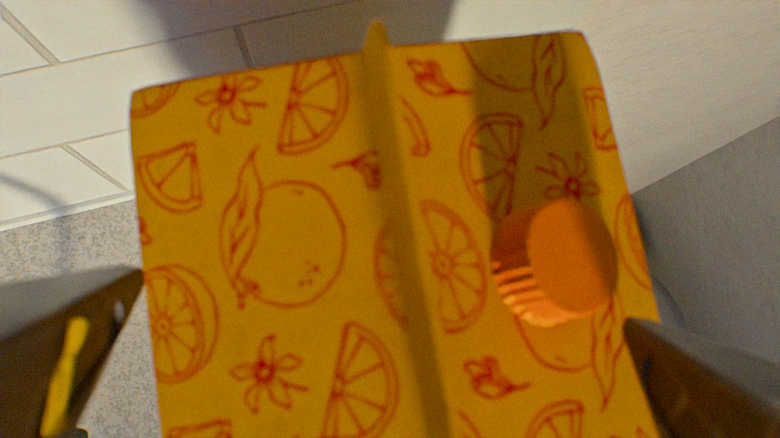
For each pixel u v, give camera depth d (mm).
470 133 106
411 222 84
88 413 291
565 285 97
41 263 302
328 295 100
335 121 102
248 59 211
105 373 295
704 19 306
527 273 96
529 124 112
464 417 94
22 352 64
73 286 84
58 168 257
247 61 213
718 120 571
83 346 81
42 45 172
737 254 754
